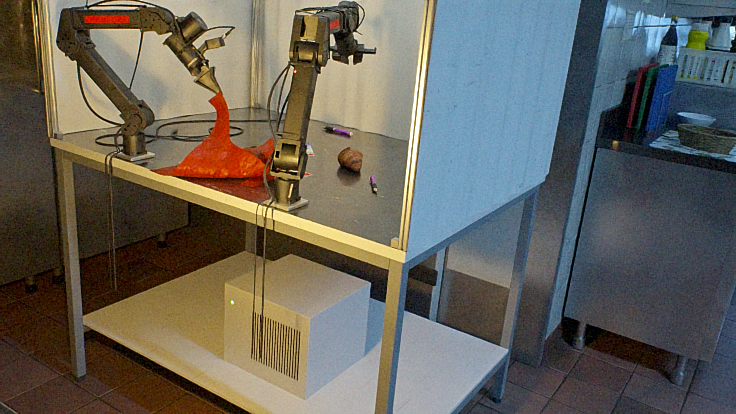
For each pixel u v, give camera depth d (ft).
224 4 8.227
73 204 6.941
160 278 10.228
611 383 8.516
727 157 7.718
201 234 11.737
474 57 4.675
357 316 6.848
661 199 8.052
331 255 9.827
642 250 8.316
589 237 8.649
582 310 8.935
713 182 7.697
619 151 8.183
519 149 6.037
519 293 7.426
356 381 6.750
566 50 6.368
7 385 7.429
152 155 6.304
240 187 5.675
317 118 8.584
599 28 7.287
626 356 9.200
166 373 7.886
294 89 5.278
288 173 5.224
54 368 7.801
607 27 7.460
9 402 7.156
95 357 8.081
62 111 6.775
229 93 8.698
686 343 8.288
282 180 5.212
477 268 8.830
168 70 7.753
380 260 4.806
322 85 8.421
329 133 7.922
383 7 7.699
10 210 8.470
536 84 5.934
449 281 9.112
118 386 7.576
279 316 6.299
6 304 9.113
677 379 8.586
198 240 11.768
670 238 8.100
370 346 7.417
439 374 7.002
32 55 8.214
